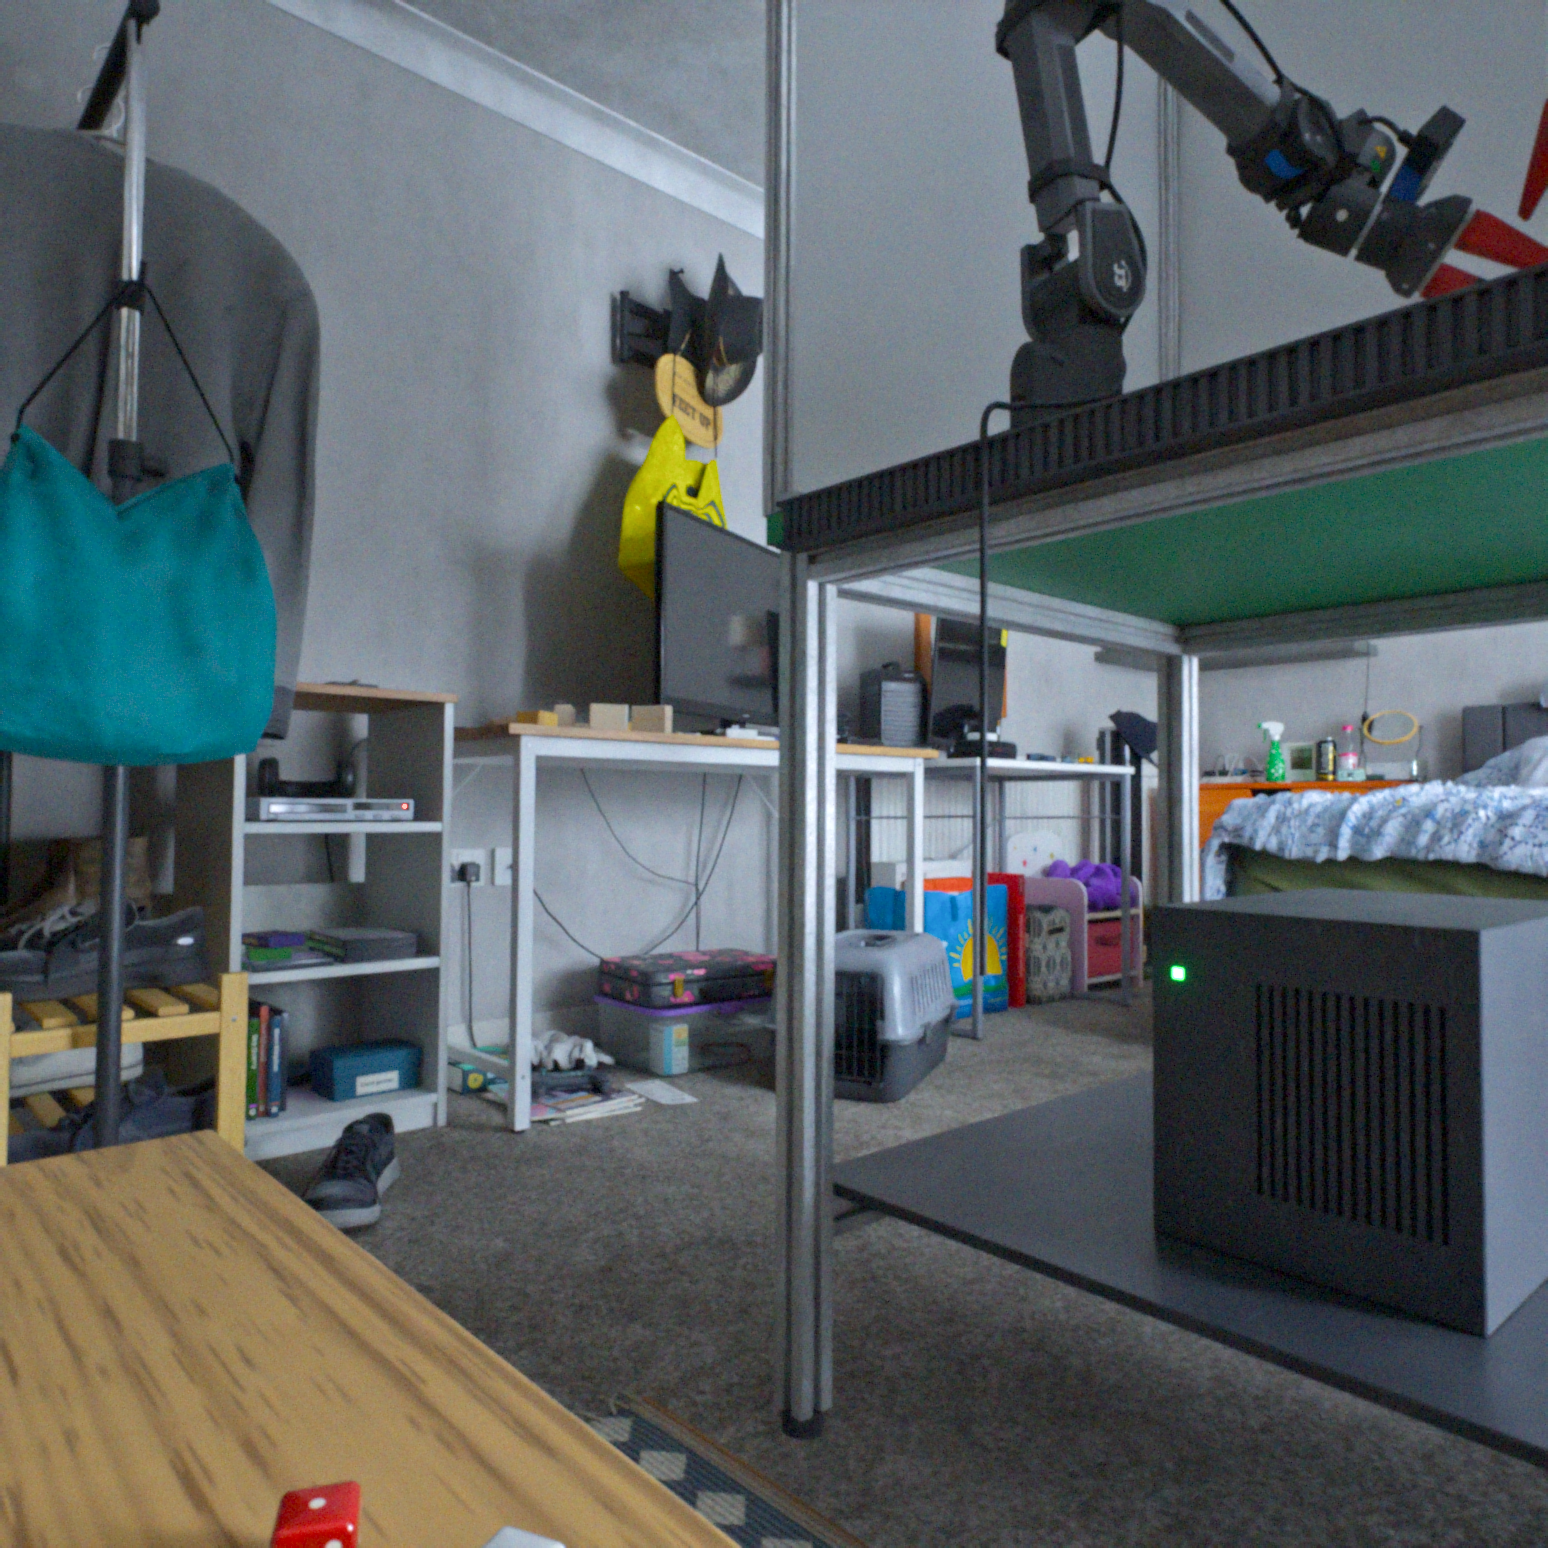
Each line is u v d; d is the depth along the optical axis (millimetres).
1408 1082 780
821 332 1124
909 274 1218
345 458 2326
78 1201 424
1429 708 3944
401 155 2424
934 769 2909
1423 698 3960
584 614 2720
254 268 1397
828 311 1131
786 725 1049
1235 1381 1123
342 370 2326
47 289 1263
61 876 1686
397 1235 1488
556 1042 2465
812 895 1029
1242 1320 764
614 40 2455
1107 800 3865
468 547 2513
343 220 2334
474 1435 268
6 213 1218
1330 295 1420
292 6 2263
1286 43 1473
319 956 1907
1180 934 914
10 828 1861
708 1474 954
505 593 2574
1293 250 1458
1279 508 919
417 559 2430
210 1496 244
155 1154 481
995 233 1325
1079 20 866
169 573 1189
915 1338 1209
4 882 1846
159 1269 363
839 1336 1213
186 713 1195
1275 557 1096
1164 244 1582
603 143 2767
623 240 2823
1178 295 1582
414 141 2445
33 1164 467
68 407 1281
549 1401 284
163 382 1332
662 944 2861
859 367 1161
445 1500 243
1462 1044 756
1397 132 1005
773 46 1078
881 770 2638
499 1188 1674
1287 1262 840
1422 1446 1011
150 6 1213
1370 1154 797
